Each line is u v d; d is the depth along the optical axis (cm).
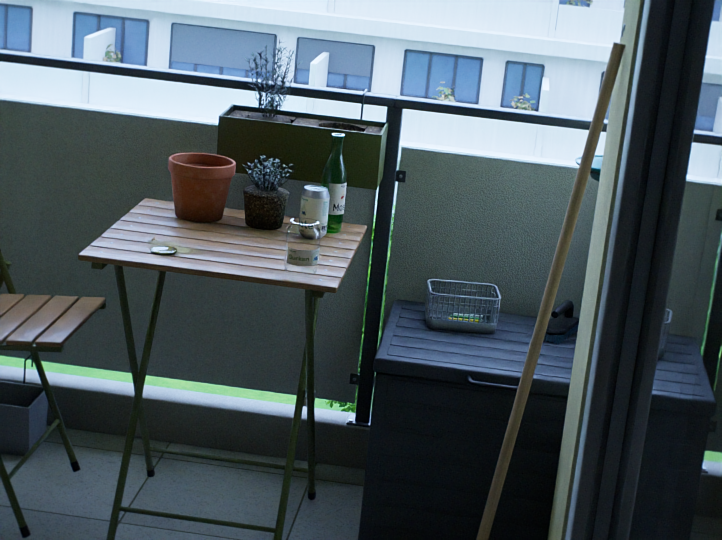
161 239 326.7
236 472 385.1
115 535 344.7
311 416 346.1
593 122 286.5
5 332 332.6
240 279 306.6
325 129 355.7
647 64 140.4
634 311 146.9
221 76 375.1
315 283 305.8
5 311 348.9
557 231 375.0
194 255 317.0
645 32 139.9
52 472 374.2
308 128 356.2
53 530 344.1
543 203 373.6
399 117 370.5
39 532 342.4
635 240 143.8
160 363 397.2
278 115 368.2
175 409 396.3
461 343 346.3
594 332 277.1
